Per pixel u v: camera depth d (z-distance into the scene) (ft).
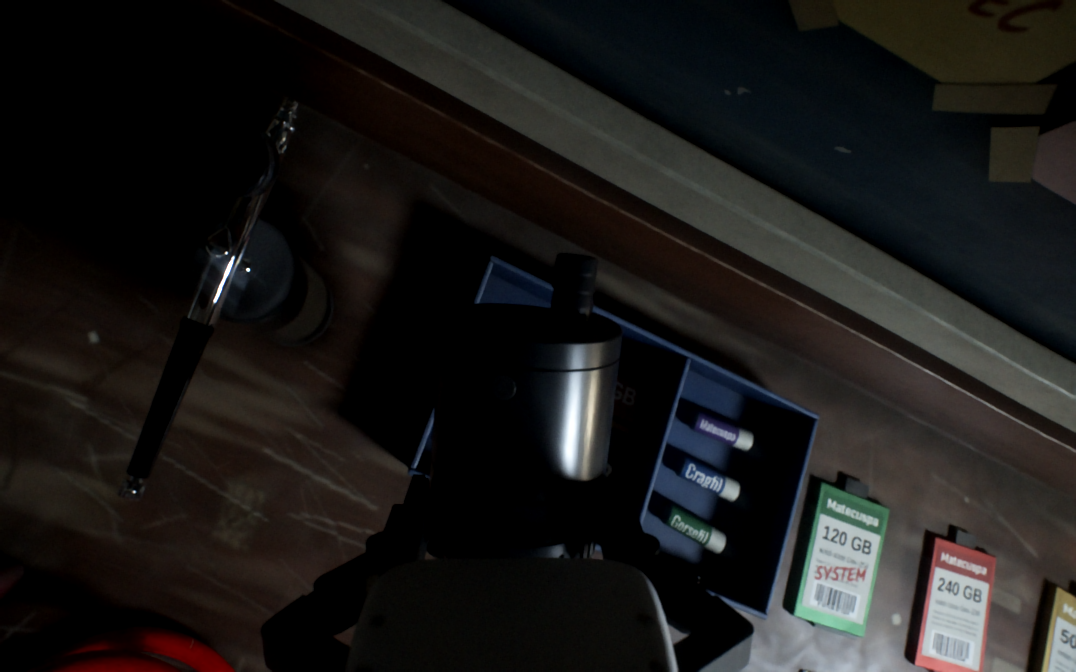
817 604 1.513
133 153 1.239
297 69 1.171
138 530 1.183
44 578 1.140
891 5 0.620
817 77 0.774
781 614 1.512
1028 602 1.708
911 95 0.736
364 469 1.298
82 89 1.226
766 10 0.708
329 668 0.593
